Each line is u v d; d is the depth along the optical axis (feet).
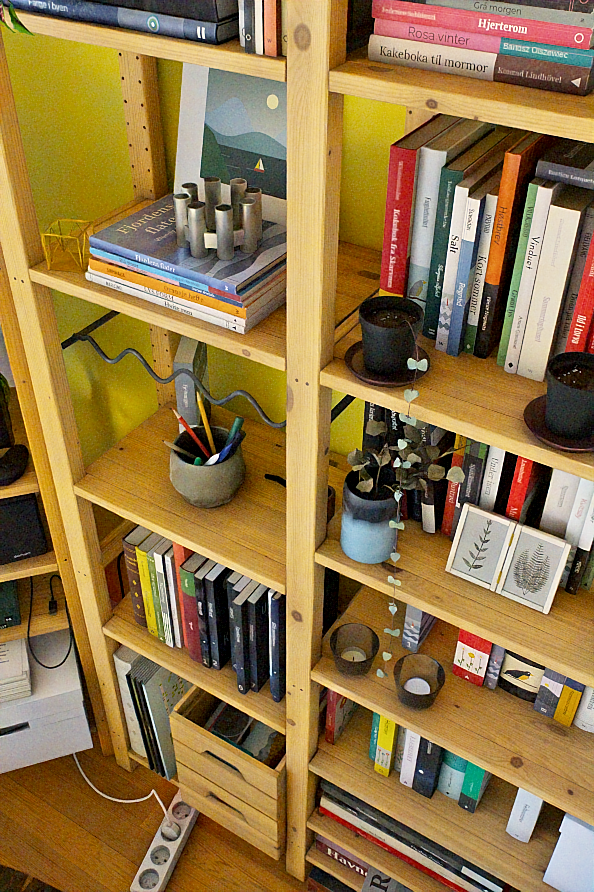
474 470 3.523
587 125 2.210
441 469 3.452
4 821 6.018
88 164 4.704
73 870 5.760
